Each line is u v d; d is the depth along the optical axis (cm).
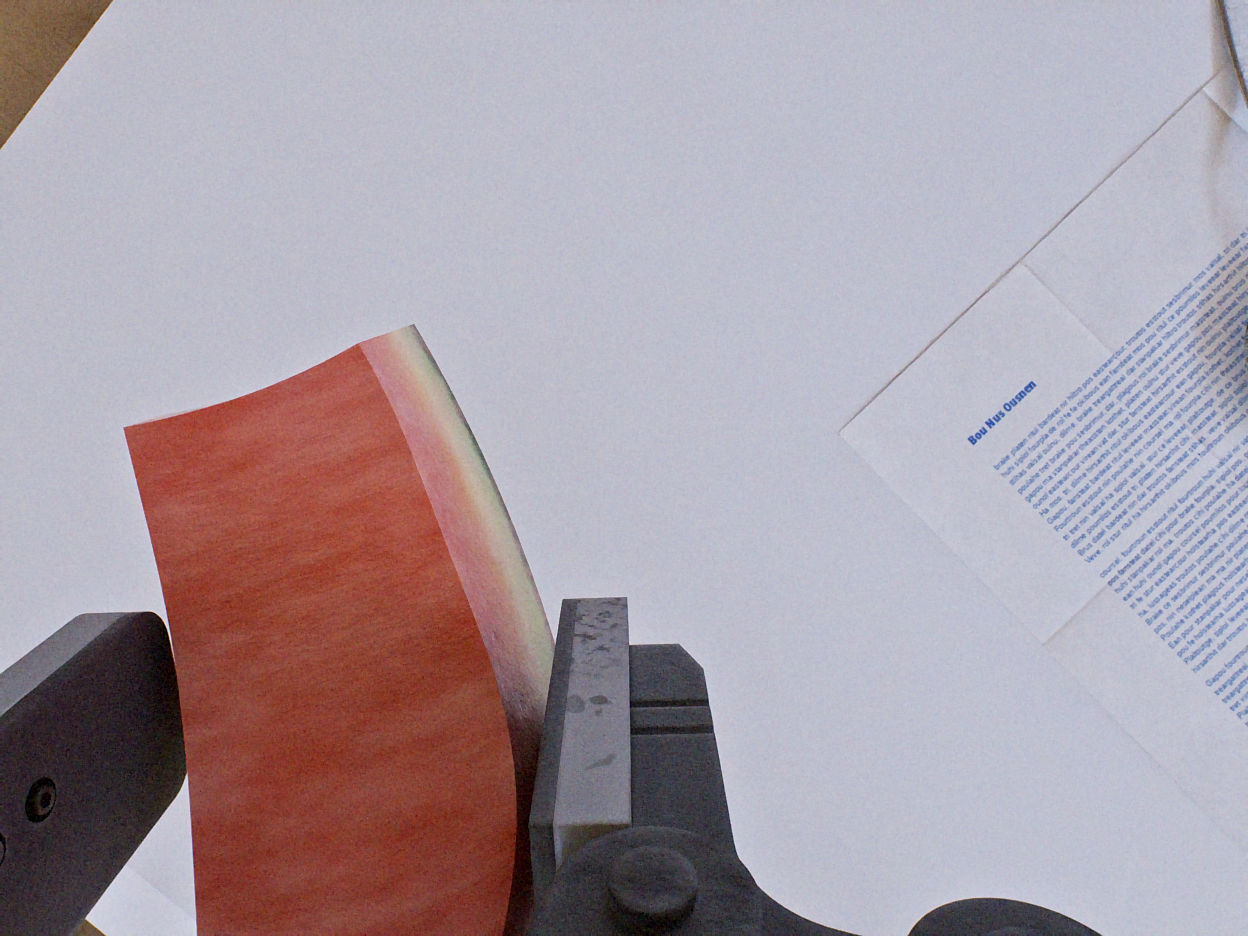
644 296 35.8
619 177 35.9
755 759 35.1
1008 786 34.6
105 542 36.4
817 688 35.0
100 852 8.2
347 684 9.2
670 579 35.4
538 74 36.2
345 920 7.9
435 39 36.4
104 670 8.4
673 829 5.4
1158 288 34.9
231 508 9.5
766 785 35.0
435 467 9.7
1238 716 34.3
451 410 10.9
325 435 9.6
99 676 8.3
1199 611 34.5
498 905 7.3
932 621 34.9
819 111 35.7
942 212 35.3
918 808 34.8
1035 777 34.6
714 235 35.7
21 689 7.6
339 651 9.3
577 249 35.9
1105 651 34.6
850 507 35.2
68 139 36.9
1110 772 34.5
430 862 8.1
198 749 8.9
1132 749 34.5
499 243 36.1
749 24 35.9
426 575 9.2
